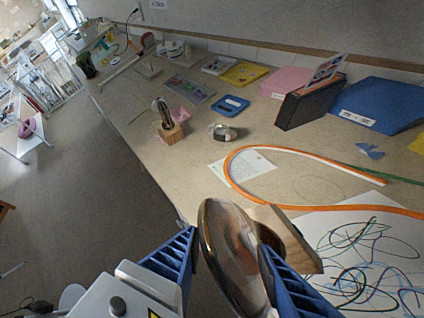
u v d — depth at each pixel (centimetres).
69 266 124.1
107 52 134.0
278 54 53.4
